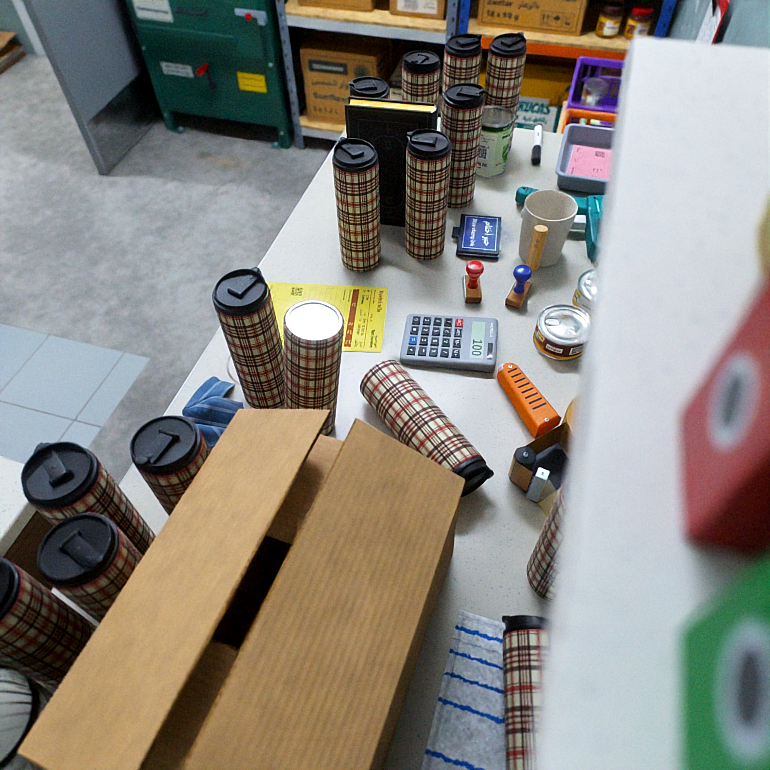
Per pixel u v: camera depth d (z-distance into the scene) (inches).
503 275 40.98
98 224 99.65
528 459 29.47
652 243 10.05
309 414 23.00
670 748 5.67
